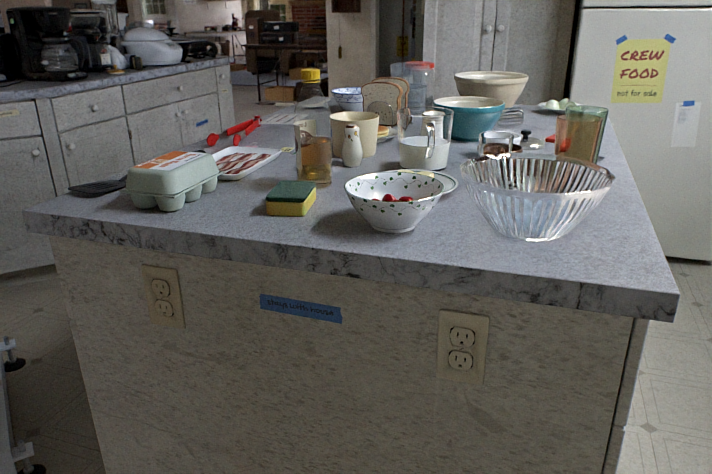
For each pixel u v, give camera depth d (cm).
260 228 86.6
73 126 257.8
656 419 179.5
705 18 241.2
